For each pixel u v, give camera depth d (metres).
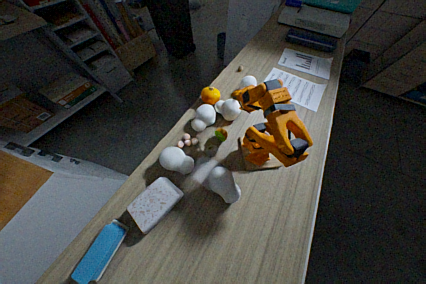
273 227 0.324
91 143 1.397
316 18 0.781
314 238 1.032
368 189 1.218
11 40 1.090
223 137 0.401
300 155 0.215
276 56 0.687
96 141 1.409
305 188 0.370
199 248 0.302
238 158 0.410
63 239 0.622
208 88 0.466
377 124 1.584
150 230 0.317
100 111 1.608
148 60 2.133
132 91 1.784
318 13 0.817
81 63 1.154
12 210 0.430
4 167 0.496
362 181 1.252
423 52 1.294
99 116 1.571
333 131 1.524
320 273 0.934
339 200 1.168
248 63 0.653
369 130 1.539
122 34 1.652
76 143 1.394
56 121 1.264
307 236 0.316
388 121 1.609
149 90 1.799
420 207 1.152
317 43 0.734
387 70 1.522
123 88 1.809
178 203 0.346
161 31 1.888
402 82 1.536
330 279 0.920
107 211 0.334
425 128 1.567
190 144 0.430
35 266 0.542
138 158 1.325
